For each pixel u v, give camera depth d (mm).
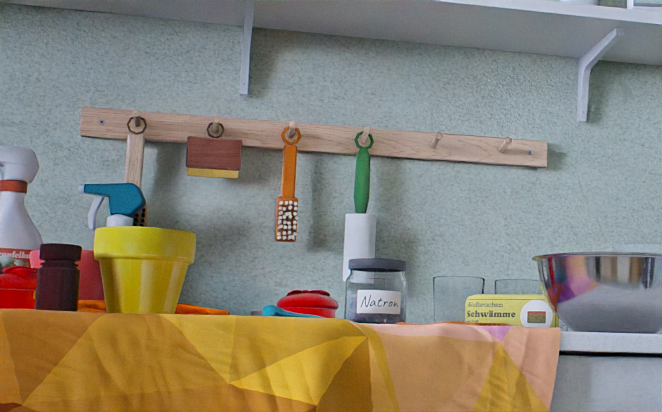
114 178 1832
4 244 1658
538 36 1939
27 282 1316
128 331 1191
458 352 1318
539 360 1358
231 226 1871
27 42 1822
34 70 1819
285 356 1227
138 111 1788
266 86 1914
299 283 1889
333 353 1245
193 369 1203
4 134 1796
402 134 1949
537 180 2021
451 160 1969
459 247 1969
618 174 2063
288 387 1217
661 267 1497
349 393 1253
